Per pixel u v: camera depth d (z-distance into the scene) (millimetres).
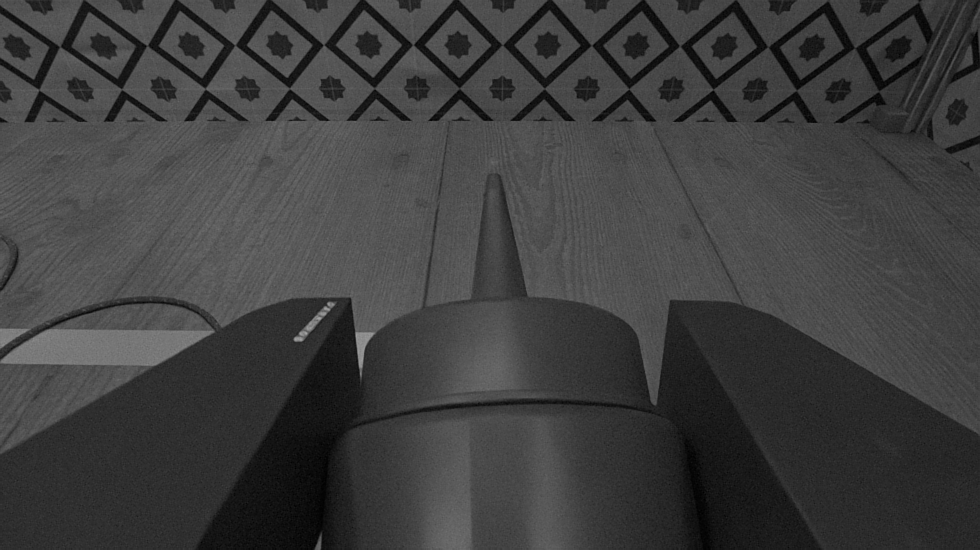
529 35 443
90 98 473
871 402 67
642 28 439
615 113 485
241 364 75
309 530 75
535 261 339
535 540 57
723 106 481
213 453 58
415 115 486
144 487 54
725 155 443
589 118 488
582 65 458
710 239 357
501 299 74
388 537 61
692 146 455
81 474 56
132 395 68
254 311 90
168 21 434
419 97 475
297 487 71
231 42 445
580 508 59
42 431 62
